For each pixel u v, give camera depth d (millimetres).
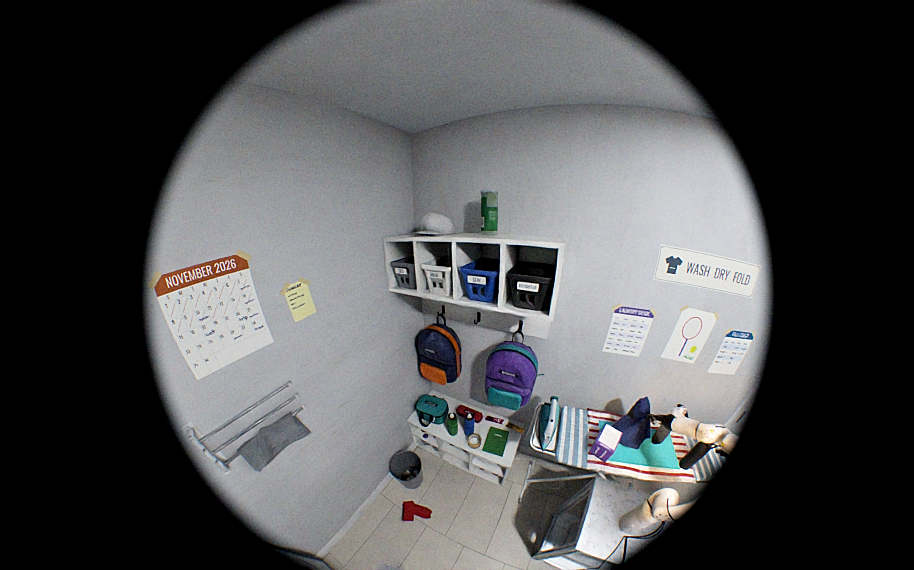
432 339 1203
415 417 1419
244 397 456
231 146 322
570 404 1110
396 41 318
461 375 1479
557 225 843
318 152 589
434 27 282
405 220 1127
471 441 1220
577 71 401
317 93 465
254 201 442
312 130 536
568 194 772
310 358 710
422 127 923
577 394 1065
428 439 1409
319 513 663
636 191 622
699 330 616
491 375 1081
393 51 356
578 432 854
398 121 824
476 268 986
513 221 935
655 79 301
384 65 411
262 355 528
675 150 469
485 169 903
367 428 1036
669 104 381
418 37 314
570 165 721
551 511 954
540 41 309
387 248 1002
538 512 967
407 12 224
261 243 494
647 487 879
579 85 472
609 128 578
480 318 1197
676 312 669
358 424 970
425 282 1008
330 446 791
